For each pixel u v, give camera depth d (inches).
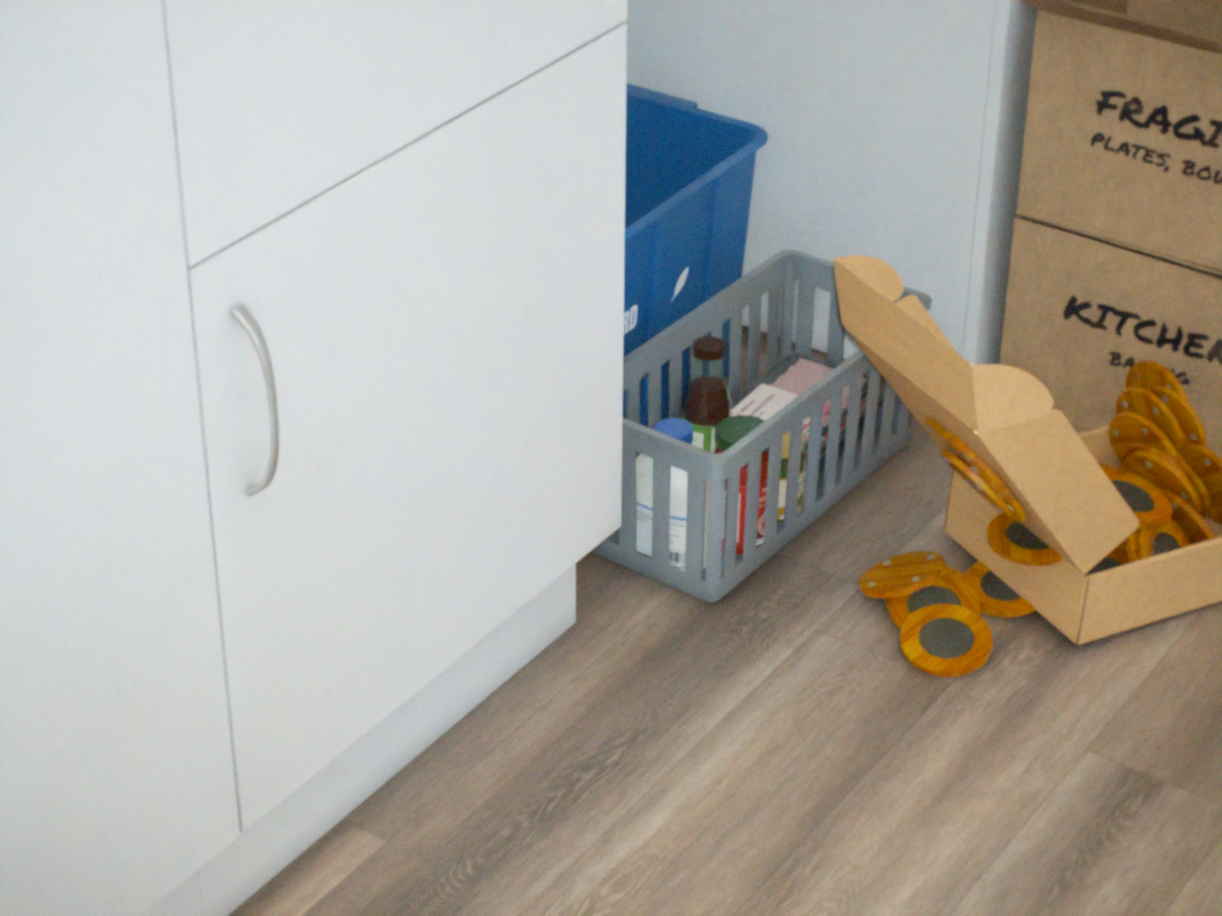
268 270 78.89
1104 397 120.27
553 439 97.12
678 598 109.96
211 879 91.11
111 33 69.64
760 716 103.00
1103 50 111.88
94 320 72.78
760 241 127.04
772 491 110.25
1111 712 103.37
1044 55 113.68
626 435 107.87
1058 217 117.15
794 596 110.15
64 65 68.49
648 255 114.00
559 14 88.18
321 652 88.19
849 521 115.16
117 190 71.86
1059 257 118.28
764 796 98.73
